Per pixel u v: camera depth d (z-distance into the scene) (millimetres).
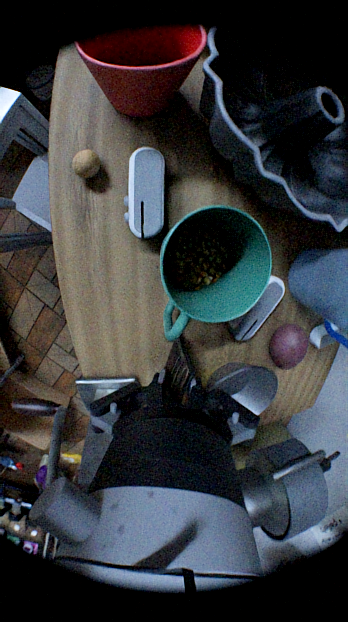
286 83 138
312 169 194
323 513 85
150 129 167
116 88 100
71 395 1358
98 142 165
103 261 217
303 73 117
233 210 127
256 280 163
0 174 741
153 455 65
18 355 1177
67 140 157
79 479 141
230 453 83
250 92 147
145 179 167
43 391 1215
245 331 246
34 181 627
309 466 113
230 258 213
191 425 87
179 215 210
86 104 142
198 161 188
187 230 199
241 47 93
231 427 127
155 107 140
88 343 252
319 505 87
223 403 152
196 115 165
